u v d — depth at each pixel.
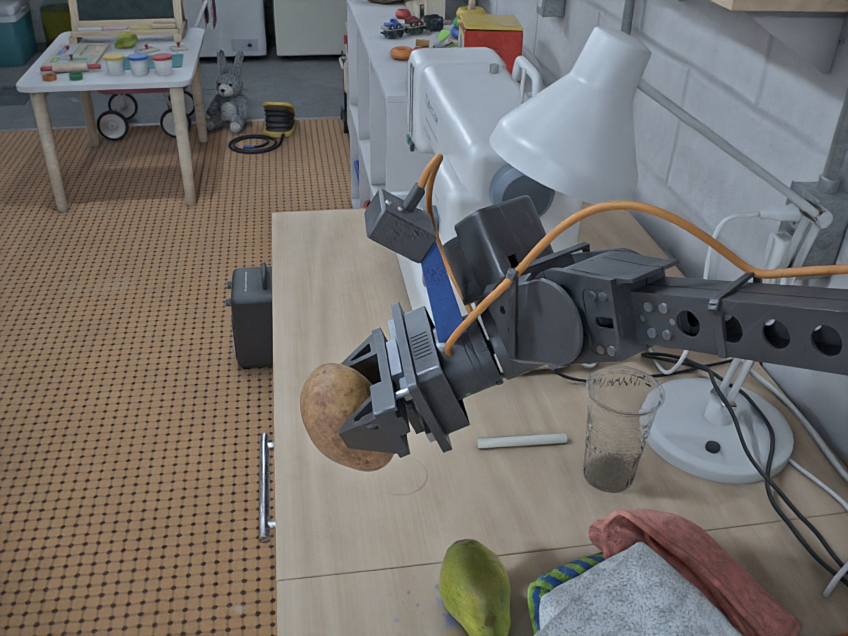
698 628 0.622
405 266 1.141
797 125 0.984
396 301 1.148
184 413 2.059
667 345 0.463
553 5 1.765
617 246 1.309
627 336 0.476
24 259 2.714
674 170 1.317
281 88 4.395
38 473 1.860
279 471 0.853
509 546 0.775
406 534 0.784
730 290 0.426
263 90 4.358
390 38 2.271
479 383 0.586
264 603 1.579
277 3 4.636
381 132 2.254
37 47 5.037
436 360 0.564
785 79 1.001
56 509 1.768
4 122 3.864
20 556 1.654
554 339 0.502
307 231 1.325
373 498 0.824
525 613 0.710
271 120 3.714
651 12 1.357
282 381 0.984
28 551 1.666
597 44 0.648
